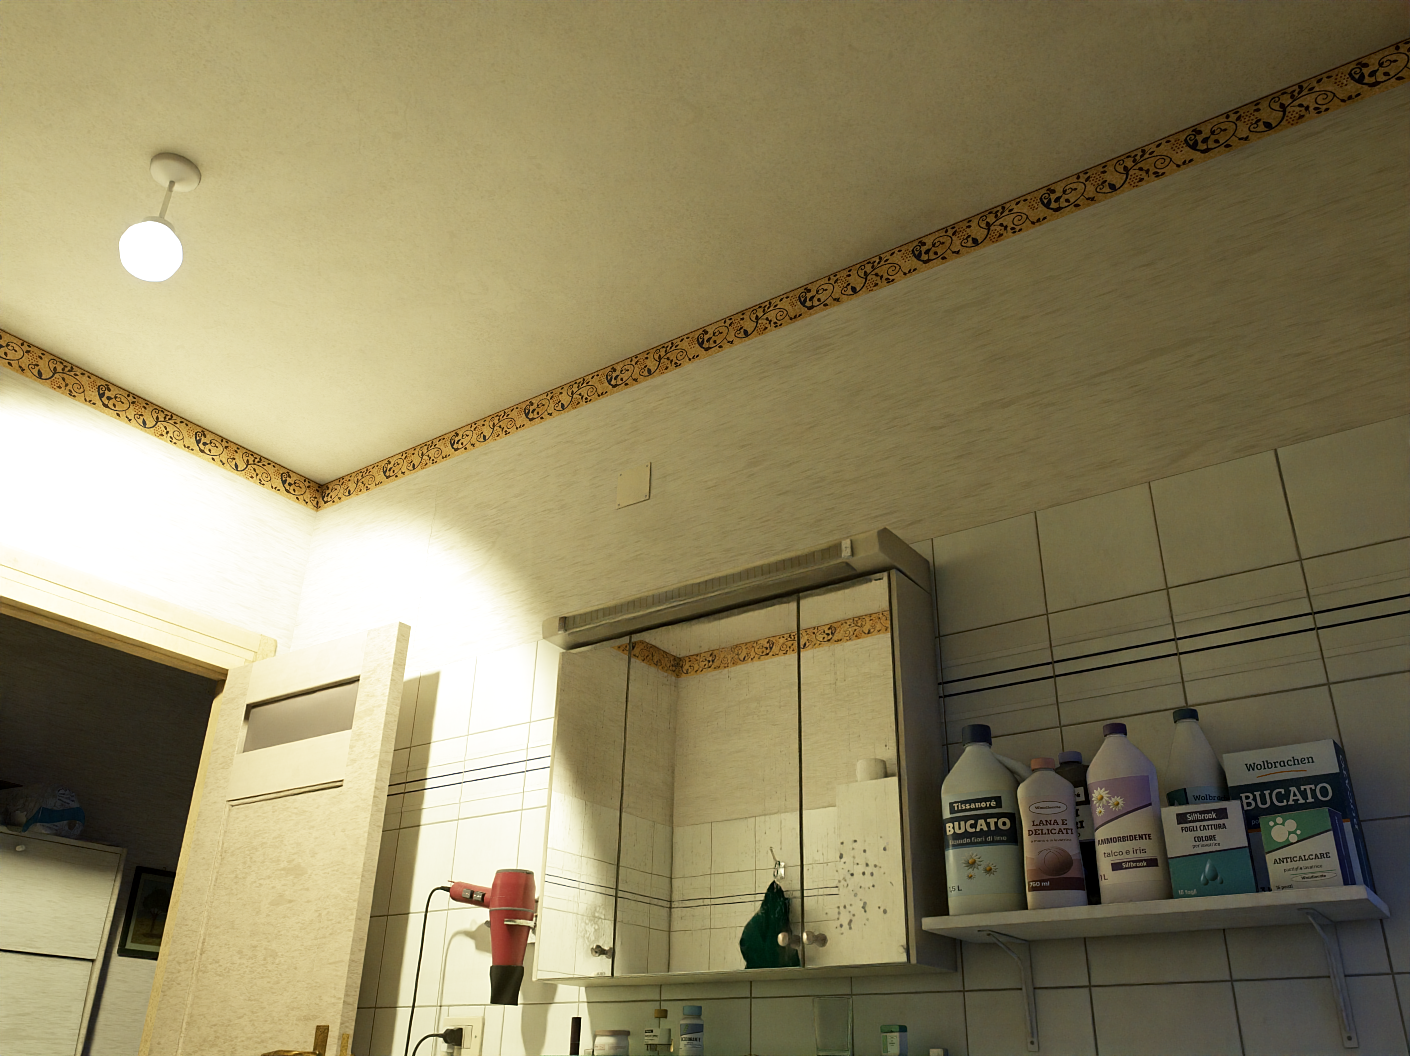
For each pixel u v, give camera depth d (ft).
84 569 9.480
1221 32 6.545
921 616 6.764
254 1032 8.316
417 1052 8.034
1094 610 6.335
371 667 9.084
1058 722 6.217
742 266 8.522
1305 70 6.771
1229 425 6.299
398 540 10.568
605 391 9.607
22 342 9.505
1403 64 6.483
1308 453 5.963
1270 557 5.879
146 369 9.903
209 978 8.848
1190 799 5.358
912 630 6.607
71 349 9.647
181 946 9.131
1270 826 4.894
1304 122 6.719
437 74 6.947
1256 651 5.746
